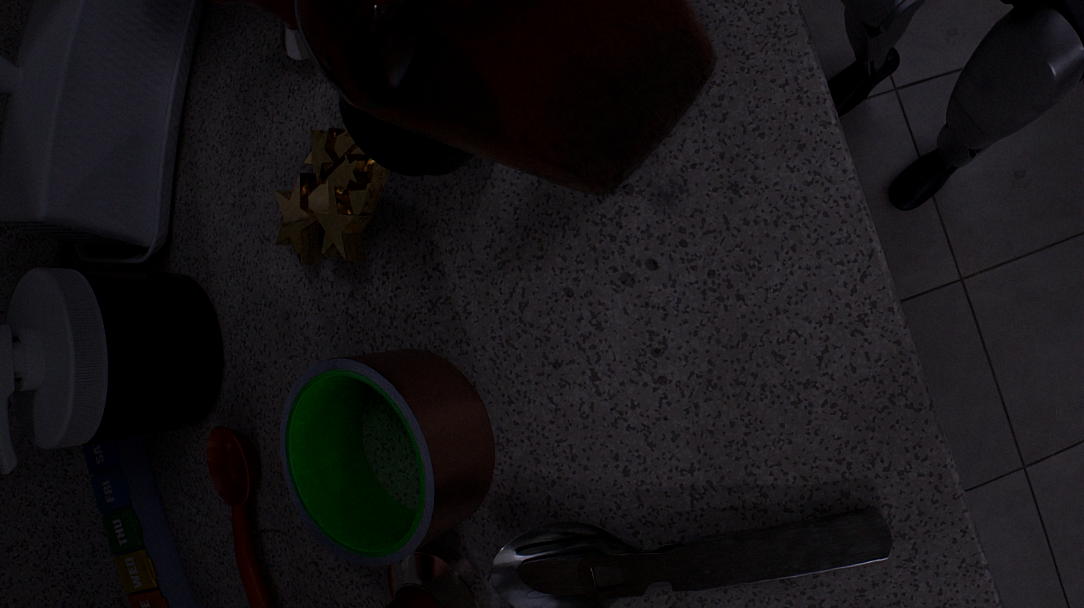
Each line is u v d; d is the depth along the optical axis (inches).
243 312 9.22
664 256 10.22
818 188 10.61
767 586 9.29
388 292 9.66
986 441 43.65
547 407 9.57
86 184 7.03
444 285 9.79
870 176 46.67
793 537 9.06
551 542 8.88
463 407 8.86
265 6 8.55
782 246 10.39
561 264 10.05
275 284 9.42
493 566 8.25
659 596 9.10
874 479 9.78
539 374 9.67
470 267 9.89
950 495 9.81
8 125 5.76
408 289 9.71
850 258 10.44
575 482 9.37
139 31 8.29
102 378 5.91
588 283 10.03
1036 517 42.76
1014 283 45.97
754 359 10.02
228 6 10.35
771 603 9.23
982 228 46.58
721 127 10.69
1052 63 19.81
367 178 8.81
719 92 10.80
